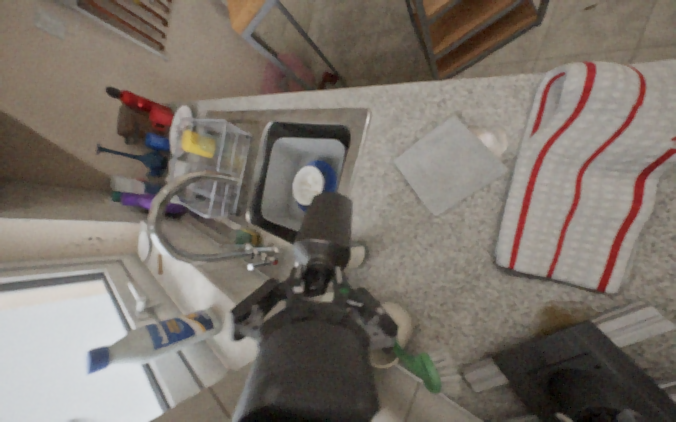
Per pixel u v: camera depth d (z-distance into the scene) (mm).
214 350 572
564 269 312
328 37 1743
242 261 773
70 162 1140
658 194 277
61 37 1008
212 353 523
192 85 1463
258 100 762
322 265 253
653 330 258
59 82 1043
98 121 1177
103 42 1114
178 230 925
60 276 685
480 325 378
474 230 388
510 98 366
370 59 1521
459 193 401
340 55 1669
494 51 1117
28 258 691
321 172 785
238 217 810
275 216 805
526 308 345
